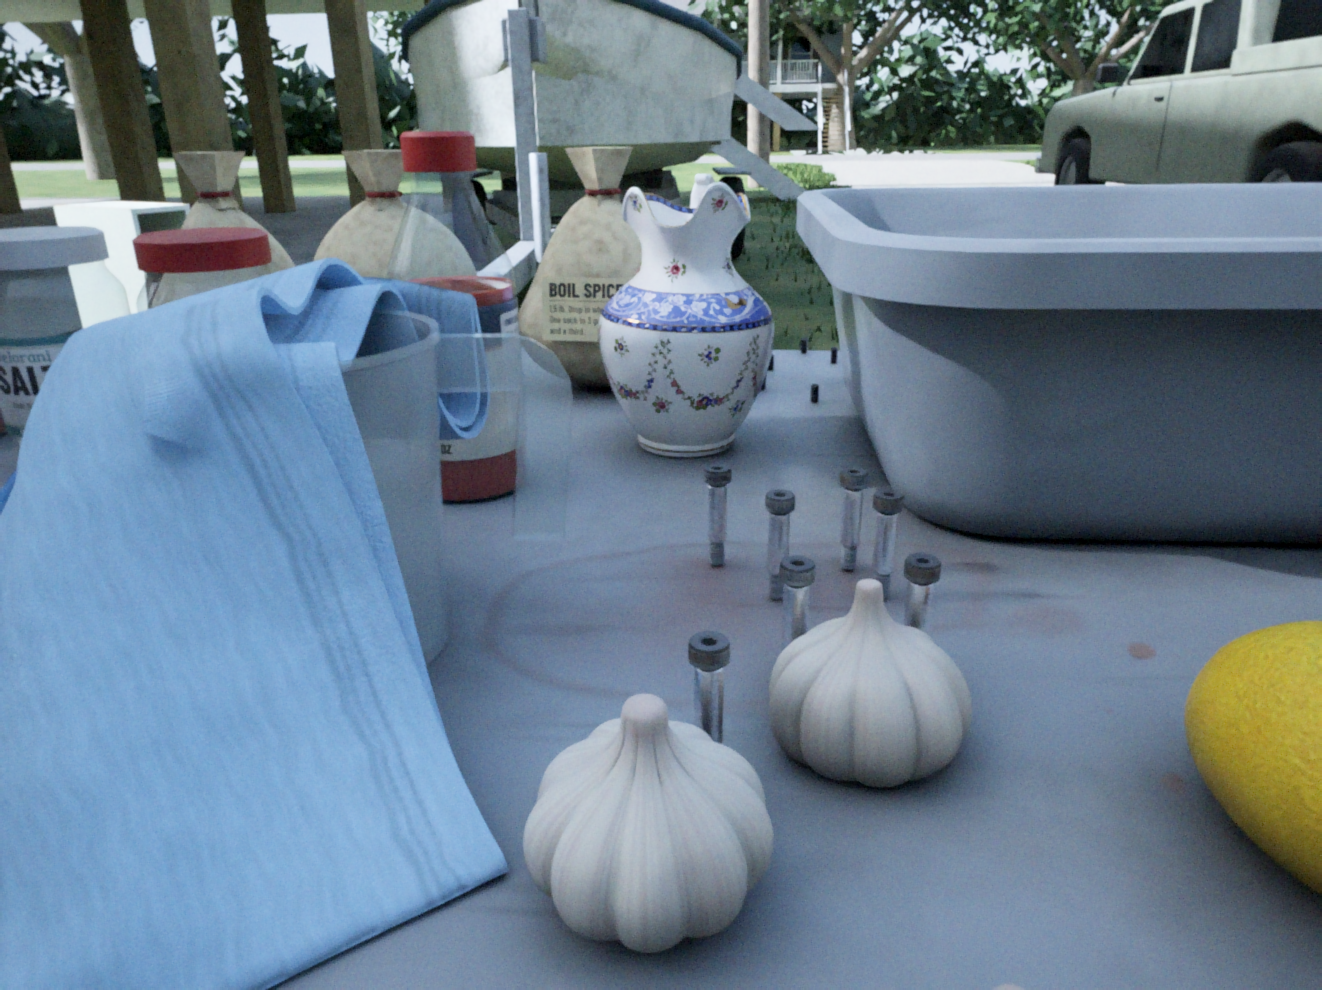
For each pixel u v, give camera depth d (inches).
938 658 9.82
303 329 11.67
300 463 9.44
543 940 8.01
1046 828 9.21
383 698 9.37
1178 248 12.12
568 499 17.67
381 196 23.53
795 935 8.03
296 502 9.45
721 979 7.62
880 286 13.35
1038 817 9.36
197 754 8.38
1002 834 9.14
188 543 9.13
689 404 18.71
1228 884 8.50
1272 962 7.70
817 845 9.03
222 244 17.65
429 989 7.57
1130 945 7.88
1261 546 15.30
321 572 9.48
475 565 15.02
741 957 7.82
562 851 7.50
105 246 19.74
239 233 18.18
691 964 7.76
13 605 8.54
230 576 9.19
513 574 14.69
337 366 9.56
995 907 8.29
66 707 8.12
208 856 7.93
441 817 8.90
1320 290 12.14
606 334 18.94
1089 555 15.06
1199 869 8.68
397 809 8.86
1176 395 13.72
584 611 13.52
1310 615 13.13
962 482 14.95
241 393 9.24
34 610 8.51
